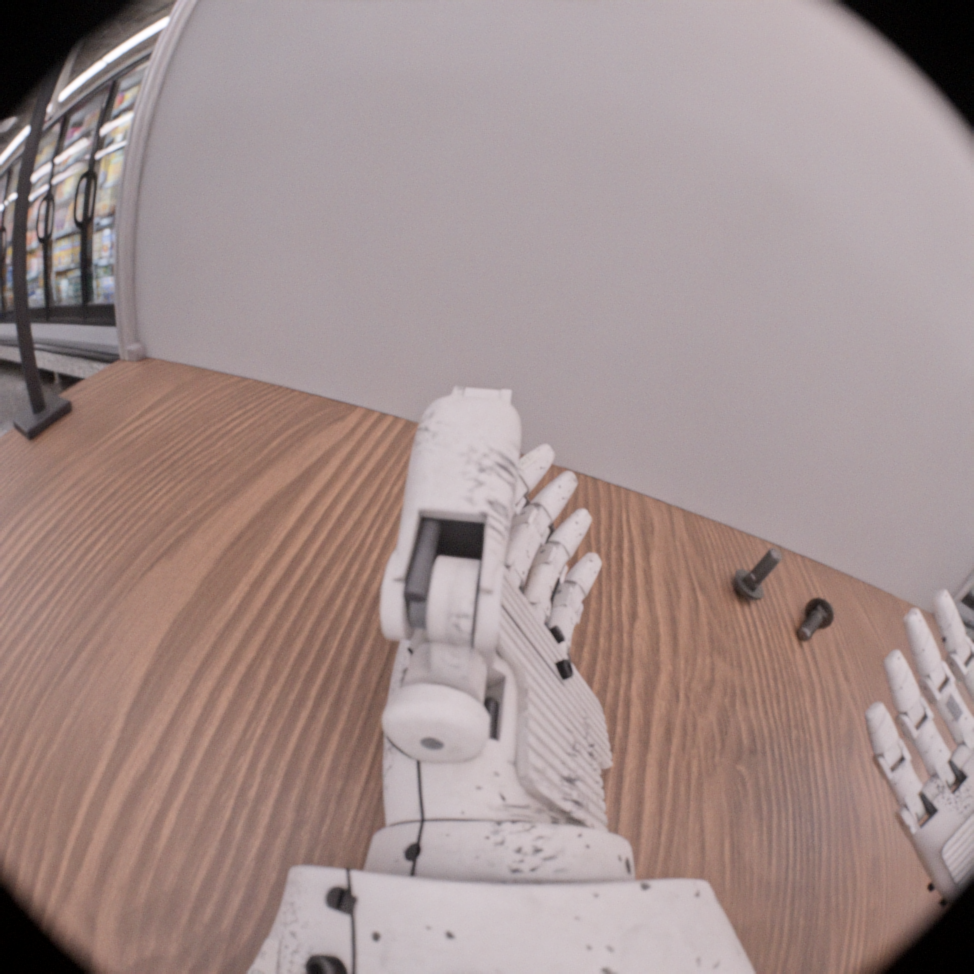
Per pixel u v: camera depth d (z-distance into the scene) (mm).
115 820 60
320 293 269
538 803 57
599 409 295
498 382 297
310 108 167
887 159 86
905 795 53
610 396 287
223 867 70
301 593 175
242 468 229
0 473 133
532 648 90
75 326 1323
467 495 59
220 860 71
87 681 94
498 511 59
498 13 108
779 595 271
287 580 178
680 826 119
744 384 255
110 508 166
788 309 210
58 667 89
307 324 287
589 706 107
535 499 183
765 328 225
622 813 124
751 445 284
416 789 54
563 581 187
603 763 93
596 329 258
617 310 246
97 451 194
